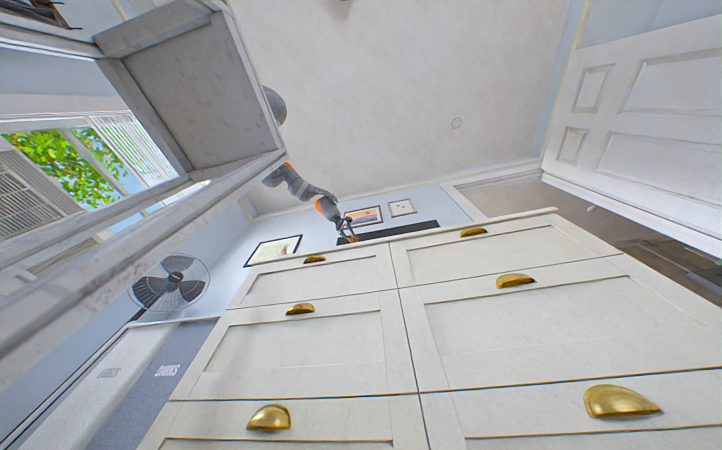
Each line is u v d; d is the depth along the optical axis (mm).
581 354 333
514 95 1740
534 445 269
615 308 383
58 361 838
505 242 606
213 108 507
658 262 2402
